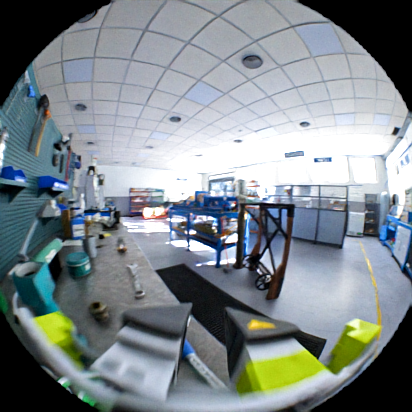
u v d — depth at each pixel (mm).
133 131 3480
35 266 81
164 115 2851
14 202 196
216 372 115
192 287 1683
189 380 97
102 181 3292
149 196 8927
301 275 1733
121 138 3812
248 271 2099
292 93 1654
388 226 1485
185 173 10420
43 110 260
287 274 1848
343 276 1325
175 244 3471
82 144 3466
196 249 3166
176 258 2624
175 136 4178
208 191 10822
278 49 779
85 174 1797
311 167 4923
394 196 1286
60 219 855
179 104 2445
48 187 488
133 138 3982
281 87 1591
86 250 468
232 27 575
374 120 926
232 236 2510
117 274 406
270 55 945
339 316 672
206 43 898
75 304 198
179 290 1598
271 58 997
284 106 2139
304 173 5200
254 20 383
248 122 3135
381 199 2081
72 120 1940
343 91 925
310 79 1116
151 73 1414
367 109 845
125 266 475
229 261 2521
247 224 2646
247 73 1446
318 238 2991
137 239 3682
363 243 2267
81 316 171
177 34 704
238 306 1281
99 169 6766
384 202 1915
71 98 1230
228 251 3043
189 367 126
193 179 10883
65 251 469
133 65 1131
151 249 3015
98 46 469
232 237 2510
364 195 2927
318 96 1431
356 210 3274
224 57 1158
